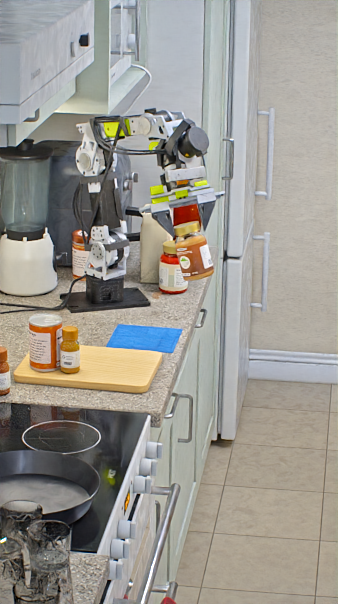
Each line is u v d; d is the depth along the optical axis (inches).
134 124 127.69
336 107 197.15
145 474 108.25
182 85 151.36
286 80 196.84
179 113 126.87
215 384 182.55
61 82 92.58
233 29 169.11
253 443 190.11
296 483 178.66
